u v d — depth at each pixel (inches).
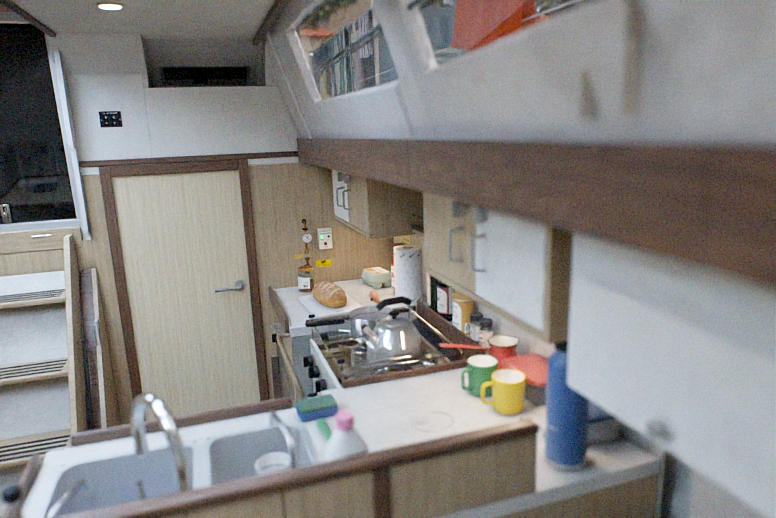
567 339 41.11
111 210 92.56
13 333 87.92
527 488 42.81
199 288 100.06
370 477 38.23
